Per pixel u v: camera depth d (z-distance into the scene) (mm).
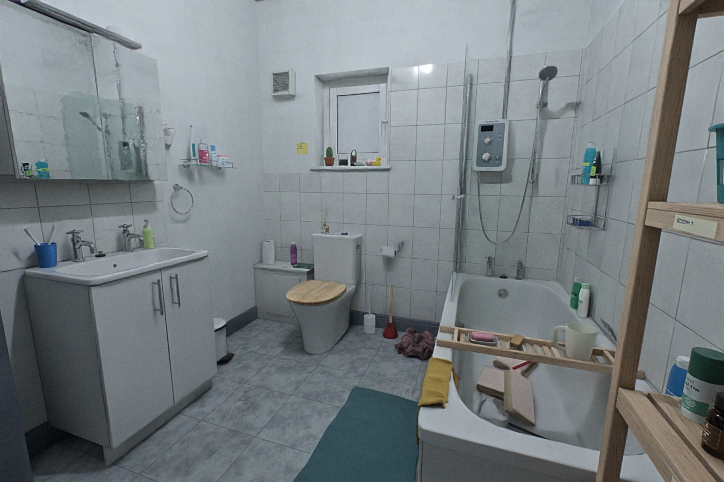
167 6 1902
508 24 2095
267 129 2788
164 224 1968
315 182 2714
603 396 1248
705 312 854
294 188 2788
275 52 2651
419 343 2373
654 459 469
